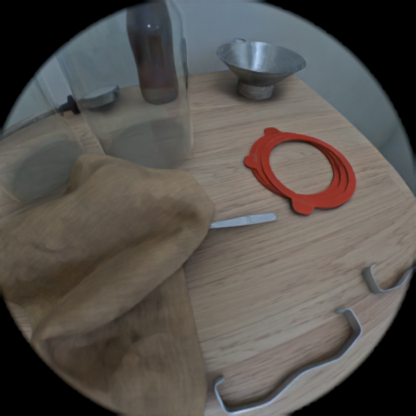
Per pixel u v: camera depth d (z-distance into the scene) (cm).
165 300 14.7
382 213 18.4
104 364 9.9
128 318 13.5
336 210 18.7
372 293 14.4
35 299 14.0
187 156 22.7
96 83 30.4
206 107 28.0
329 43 34.1
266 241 17.2
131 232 15.3
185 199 14.8
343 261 16.0
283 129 25.2
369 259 16.0
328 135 24.7
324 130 25.3
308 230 17.6
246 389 11.6
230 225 17.1
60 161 23.0
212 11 25.9
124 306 10.7
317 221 18.1
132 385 9.2
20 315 13.7
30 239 12.3
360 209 18.7
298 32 31.4
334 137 24.5
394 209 18.6
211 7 25.3
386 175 21.1
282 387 11.1
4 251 11.5
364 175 21.1
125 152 23.3
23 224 12.4
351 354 12.2
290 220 18.2
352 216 18.3
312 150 23.1
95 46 25.4
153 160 22.5
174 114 27.2
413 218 18.0
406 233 17.1
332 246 16.8
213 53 32.1
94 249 14.4
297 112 27.4
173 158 22.6
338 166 21.3
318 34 32.0
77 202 13.0
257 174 20.9
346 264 15.9
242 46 28.9
